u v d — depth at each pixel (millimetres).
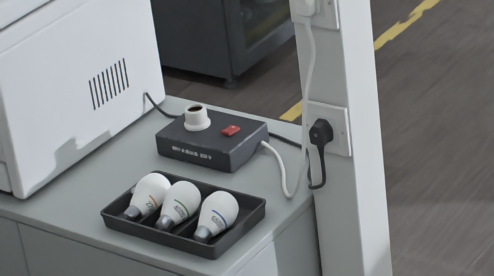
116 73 2494
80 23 2388
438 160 3770
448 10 4650
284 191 2285
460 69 4247
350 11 2092
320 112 2167
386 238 2327
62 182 2406
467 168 3715
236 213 2190
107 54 2464
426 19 4604
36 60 2311
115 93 2502
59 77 2367
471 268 3297
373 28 4586
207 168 2394
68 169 2446
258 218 2211
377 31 4562
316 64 2138
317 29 2105
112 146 2505
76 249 2273
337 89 2136
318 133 2153
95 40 2430
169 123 2462
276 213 2238
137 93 2556
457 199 3581
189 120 2423
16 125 2298
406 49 4415
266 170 2366
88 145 2464
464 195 3595
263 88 4280
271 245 2200
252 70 4403
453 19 4581
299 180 2198
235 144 2365
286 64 4414
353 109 2153
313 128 2155
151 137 2519
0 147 2318
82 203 2334
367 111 2192
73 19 2371
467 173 3692
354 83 2141
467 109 4012
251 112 4146
